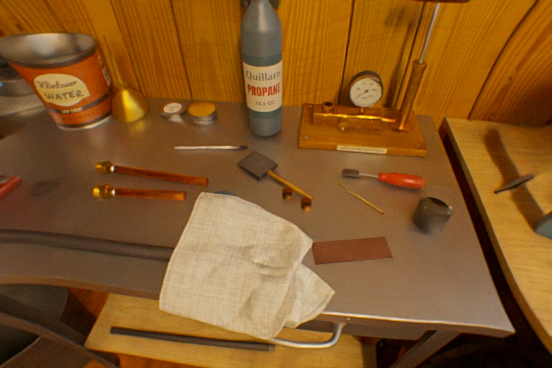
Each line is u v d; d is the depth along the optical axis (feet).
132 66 2.405
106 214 1.705
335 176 1.925
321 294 1.378
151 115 2.384
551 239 1.590
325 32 2.054
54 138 2.189
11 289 3.273
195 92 2.507
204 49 2.234
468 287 1.411
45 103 2.119
